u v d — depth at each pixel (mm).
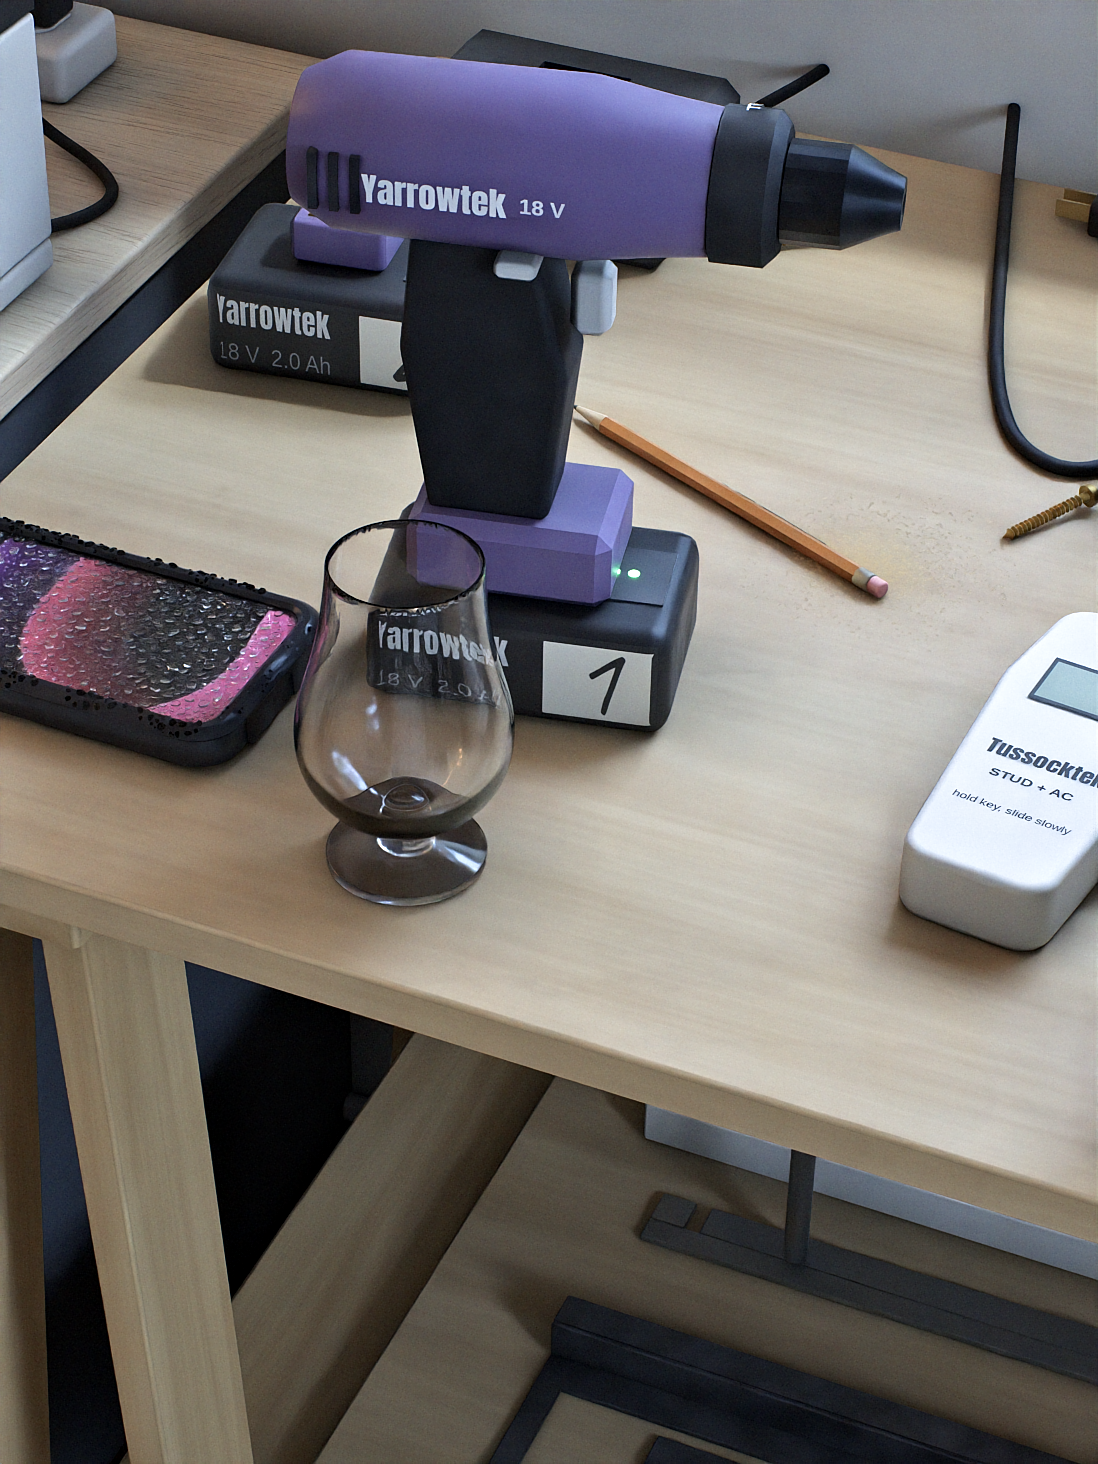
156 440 1327
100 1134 1244
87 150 1599
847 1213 1676
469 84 1071
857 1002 1074
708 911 1108
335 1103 2080
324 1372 1611
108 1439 1876
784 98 1558
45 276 1505
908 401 1357
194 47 1685
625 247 1077
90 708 1165
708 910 1108
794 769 1168
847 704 1198
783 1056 1054
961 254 1452
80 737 1177
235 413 1344
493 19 1638
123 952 1217
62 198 1562
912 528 1286
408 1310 1624
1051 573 1263
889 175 1067
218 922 1100
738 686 1205
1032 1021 1068
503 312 1108
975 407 1354
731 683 1207
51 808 1146
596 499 1166
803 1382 1557
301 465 1315
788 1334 1612
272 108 1635
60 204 1557
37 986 1641
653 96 1071
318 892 1113
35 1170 1370
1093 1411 1577
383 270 1347
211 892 1112
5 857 1125
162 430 1333
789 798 1155
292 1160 2035
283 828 1139
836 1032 1063
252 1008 1911
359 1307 1645
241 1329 1632
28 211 1468
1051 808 1108
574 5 1615
